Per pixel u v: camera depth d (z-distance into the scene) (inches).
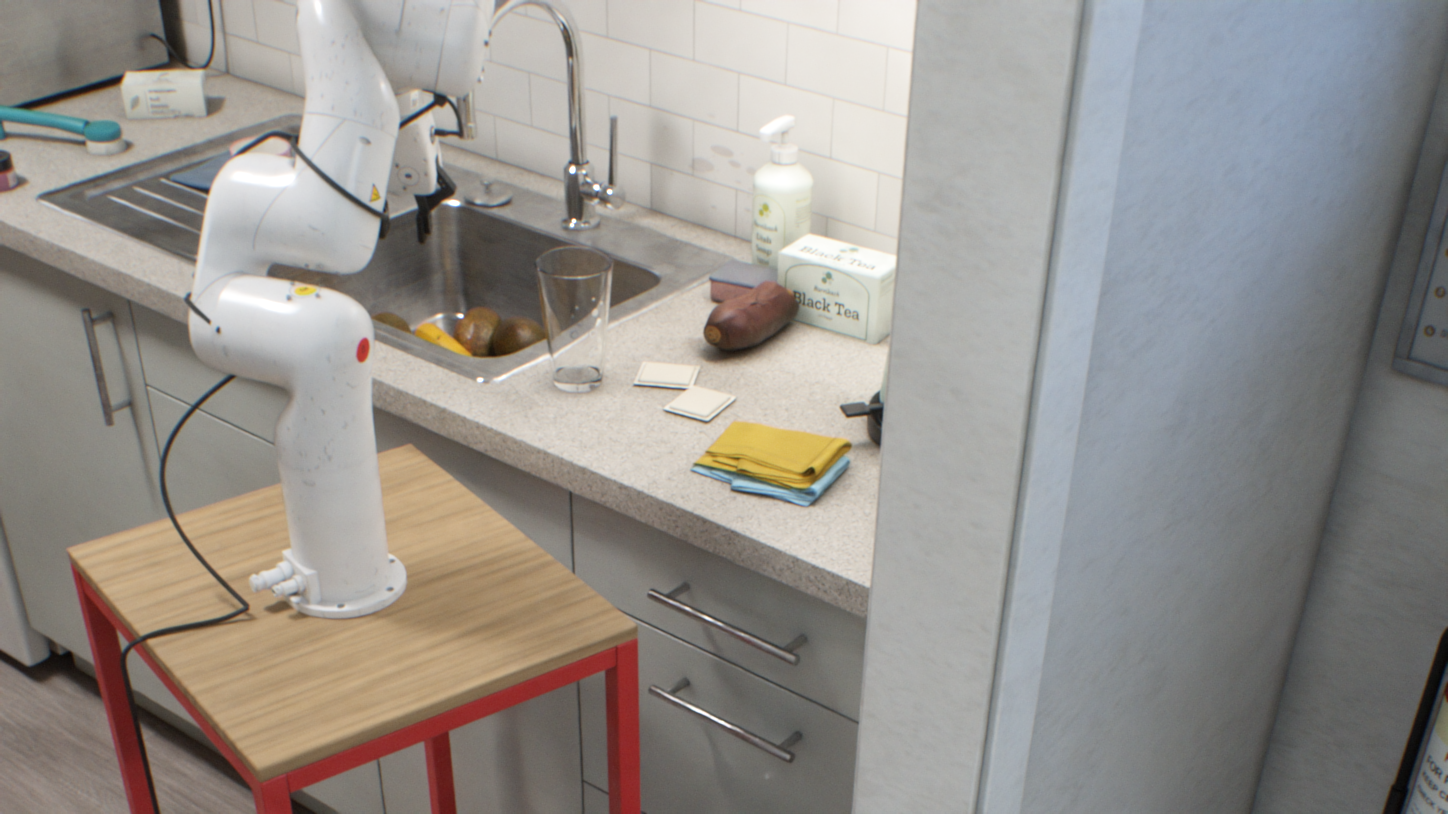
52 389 105.23
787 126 87.23
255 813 115.31
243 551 75.08
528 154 103.51
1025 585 58.41
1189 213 57.62
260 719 65.98
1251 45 56.13
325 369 64.98
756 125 92.29
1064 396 54.93
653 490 75.34
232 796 116.62
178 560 74.47
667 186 98.04
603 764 88.39
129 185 102.05
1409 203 73.73
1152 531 66.43
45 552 116.03
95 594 74.06
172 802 116.08
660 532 77.57
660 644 81.19
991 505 56.45
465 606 72.01
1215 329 63.24
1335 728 88.06
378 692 67.38
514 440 78.96
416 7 65.39
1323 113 62.88
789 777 79.95
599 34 95.95
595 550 80.92
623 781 75.37
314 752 64.77
